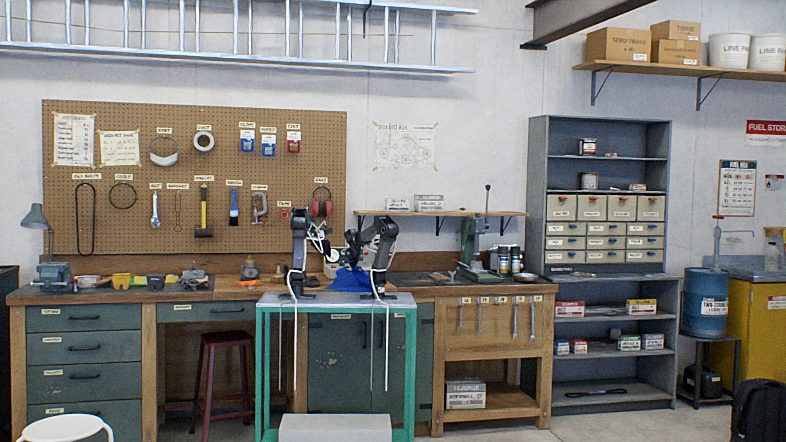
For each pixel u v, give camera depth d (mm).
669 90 4896
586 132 4751
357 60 4359
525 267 4688
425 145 4497
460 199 4583
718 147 5022
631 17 4787
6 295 3395
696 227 5024
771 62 4732
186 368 4187
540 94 4666
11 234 3958
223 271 4221
